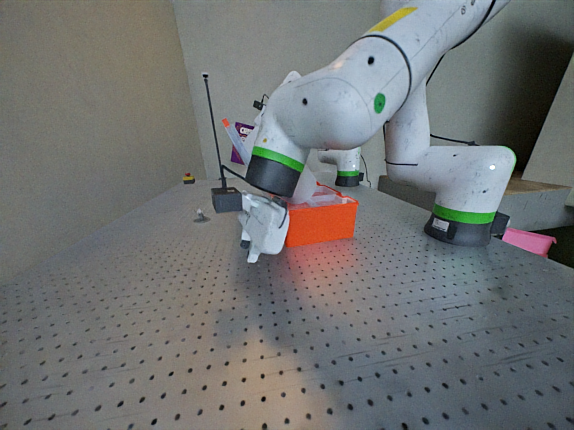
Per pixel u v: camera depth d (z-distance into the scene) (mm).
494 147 472
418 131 564
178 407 236
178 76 1993
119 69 1061
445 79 2750
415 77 238
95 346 314
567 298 359
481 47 2670
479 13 265
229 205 335
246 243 434
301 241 571
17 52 588
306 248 564
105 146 901
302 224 550
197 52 2218
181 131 1914
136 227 768
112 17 1048
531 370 255
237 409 232
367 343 298
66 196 693
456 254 503
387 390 242
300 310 361
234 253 556
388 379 253
